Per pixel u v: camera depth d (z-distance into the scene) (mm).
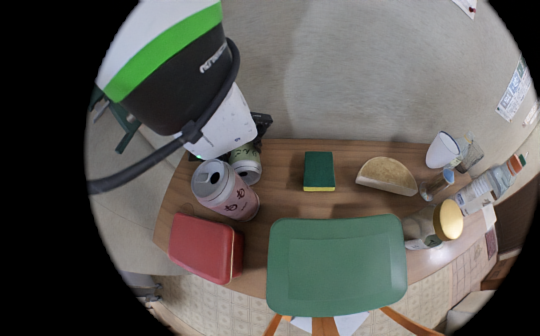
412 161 288
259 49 163
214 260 104
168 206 187
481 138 283
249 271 145
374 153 303
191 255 98
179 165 265
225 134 136
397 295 68
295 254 107
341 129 306
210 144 133
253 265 153
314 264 101
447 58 132
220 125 119
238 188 148
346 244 113
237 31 132
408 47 144
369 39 148
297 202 230
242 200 157
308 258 105
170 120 52
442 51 126
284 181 256
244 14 112
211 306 346
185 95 51
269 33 144
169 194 206
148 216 270
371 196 236
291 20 130
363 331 305
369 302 69
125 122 126
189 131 64
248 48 159
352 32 143
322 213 218
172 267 284
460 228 88
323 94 236
